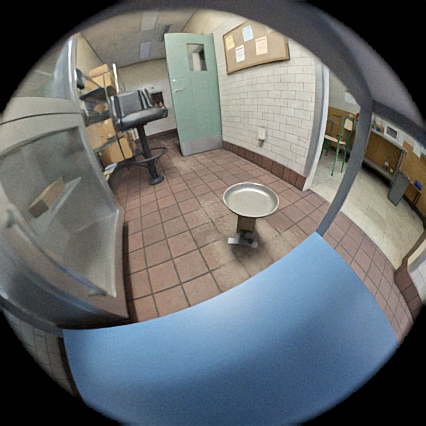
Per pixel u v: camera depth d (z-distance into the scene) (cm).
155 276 63.8
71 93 23.0
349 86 7.3
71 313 20.8
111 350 19.3
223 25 53.5
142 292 56.8
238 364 19.5
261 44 51.5
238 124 150.0
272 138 114.1
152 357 20.7
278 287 34.9
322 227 44.1
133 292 56.4
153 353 21.8
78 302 19.9
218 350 23.3
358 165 23.1
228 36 65.1
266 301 32.4
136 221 97.1
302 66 44.4
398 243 40.2
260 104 104.0
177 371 18.1
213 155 187.2
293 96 69.7
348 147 183.5
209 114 168.7
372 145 121.9
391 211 68.3
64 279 17.7
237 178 130.7
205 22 60.3
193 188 123.5
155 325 28.7
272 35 36.3
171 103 360.8
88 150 47.5
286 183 118.8
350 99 113.8
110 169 138.7
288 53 42.6
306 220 82.4
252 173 136.8
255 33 43.9
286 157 109.2
